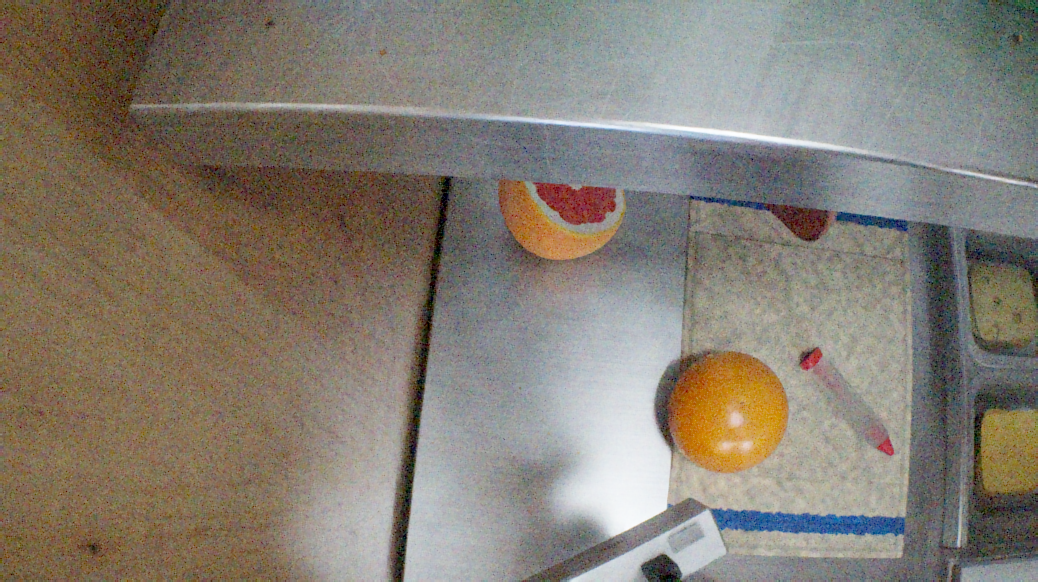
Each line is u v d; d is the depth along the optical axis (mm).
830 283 639
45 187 138
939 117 136
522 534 587
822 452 594
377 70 142
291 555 323
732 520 580
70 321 153
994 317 664
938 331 626
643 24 144
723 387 524
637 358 629
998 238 664
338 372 392
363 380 448
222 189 234
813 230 618
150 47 148
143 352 189
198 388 226
